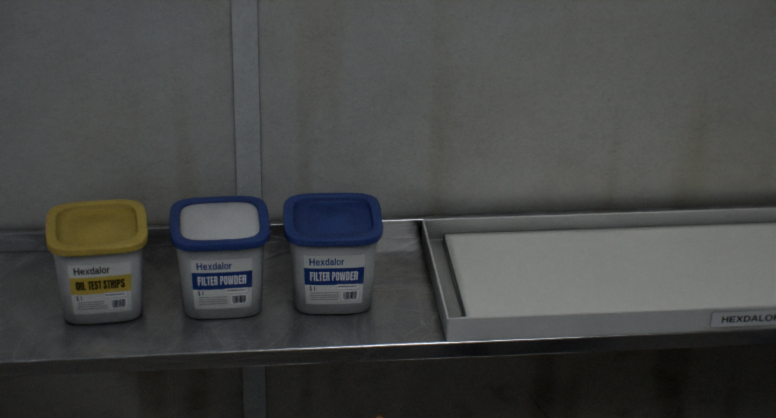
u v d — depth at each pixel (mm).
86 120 2079
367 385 2334
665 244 2176
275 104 2096
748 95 2163
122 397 2299
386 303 2058
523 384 2362
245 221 2004
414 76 2097
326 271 1993
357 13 2045
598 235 2193
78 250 1931
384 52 2076
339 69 2081
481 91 2118
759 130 2192
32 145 2089
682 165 2206
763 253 2160
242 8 2024
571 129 2160
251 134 2112
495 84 2115
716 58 2131
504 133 2153
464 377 2345
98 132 2090
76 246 1936
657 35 2105
